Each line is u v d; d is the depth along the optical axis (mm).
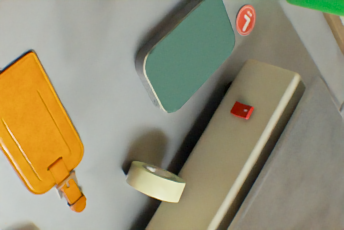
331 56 729
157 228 524
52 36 411
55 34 413
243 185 504
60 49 420
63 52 423
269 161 495
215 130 540
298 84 518
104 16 440
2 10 374
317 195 585
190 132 564
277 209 528
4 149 406
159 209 533
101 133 478
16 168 419
